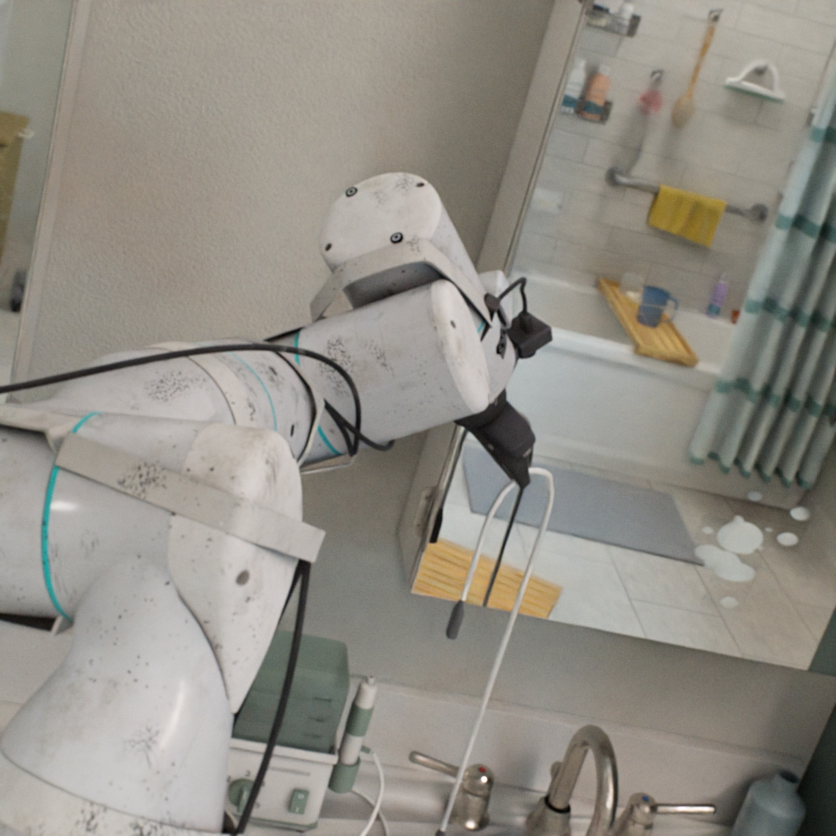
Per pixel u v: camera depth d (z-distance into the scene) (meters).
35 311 1.380
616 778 1.484
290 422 0.887
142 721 0.611
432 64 1.358
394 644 1.622
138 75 1.338
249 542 0.619
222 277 1.426
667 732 1.704
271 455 0.641
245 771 1.468
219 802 0.643
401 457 1.526
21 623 0.677
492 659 1.643
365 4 1.330
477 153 1.398
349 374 0.990
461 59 1.359
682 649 1.661
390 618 1.607
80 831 0.599
